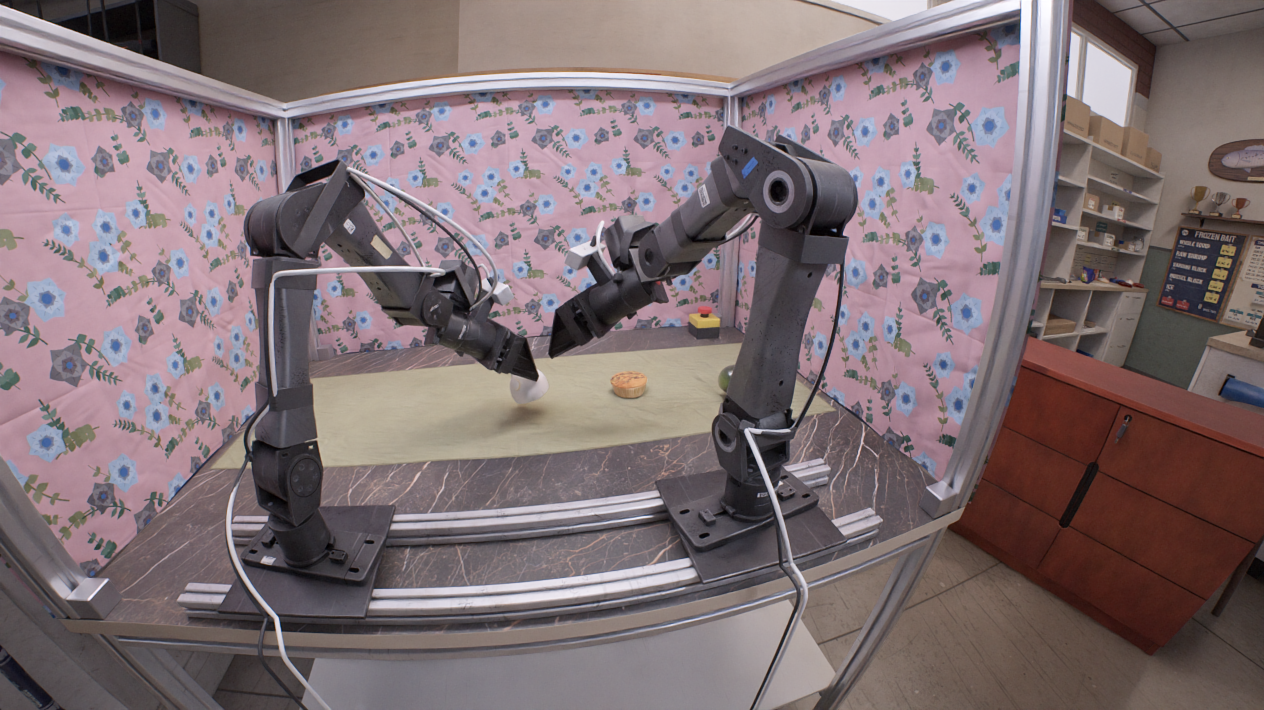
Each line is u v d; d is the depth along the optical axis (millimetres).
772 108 971
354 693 730
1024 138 363
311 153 928
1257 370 902
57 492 307
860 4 1779
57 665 601
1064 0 283
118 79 369
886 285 711
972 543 1394
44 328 307
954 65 463
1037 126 343
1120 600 851
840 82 716
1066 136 1971
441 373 1017
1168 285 2384
